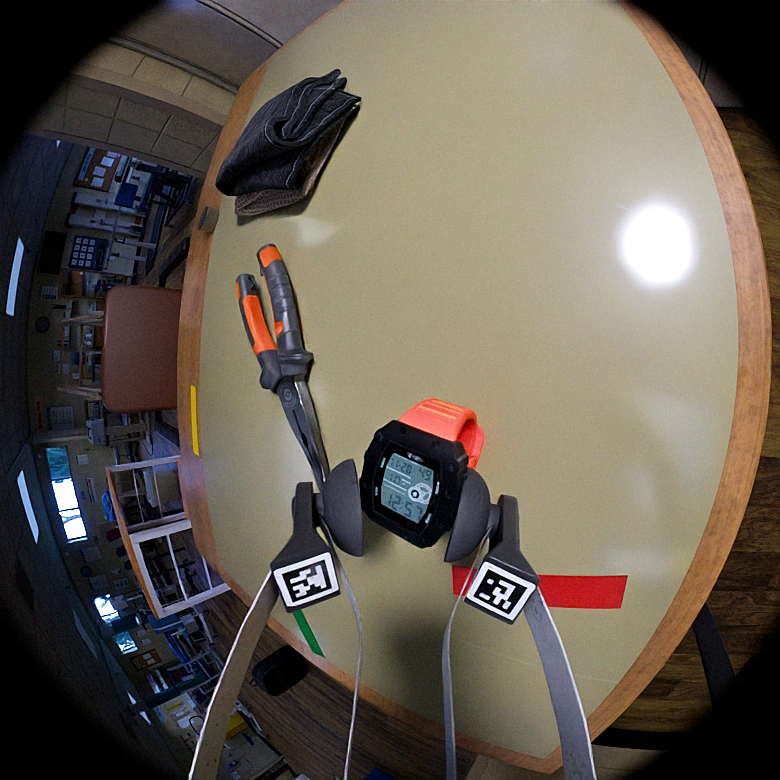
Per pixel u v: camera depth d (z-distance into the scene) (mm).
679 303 96
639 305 109
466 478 102
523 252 140
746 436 77
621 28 65
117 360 674
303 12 352
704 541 86
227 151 363
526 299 141
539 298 137
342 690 1424
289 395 225
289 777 3362
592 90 97
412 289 179
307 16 369
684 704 350
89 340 4053
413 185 173
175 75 448
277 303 217
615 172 104
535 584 69
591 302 123
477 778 448
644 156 92
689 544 91
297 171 196
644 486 109
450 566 170
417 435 107
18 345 2387
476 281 156
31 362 2962
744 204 63
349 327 208
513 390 148
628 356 114
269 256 221
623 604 108
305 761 2503
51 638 1191
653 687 465
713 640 150
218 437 342
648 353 108
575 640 121
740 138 282
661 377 105
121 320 674
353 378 207
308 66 246
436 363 172
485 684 153
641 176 96
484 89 136
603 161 106
